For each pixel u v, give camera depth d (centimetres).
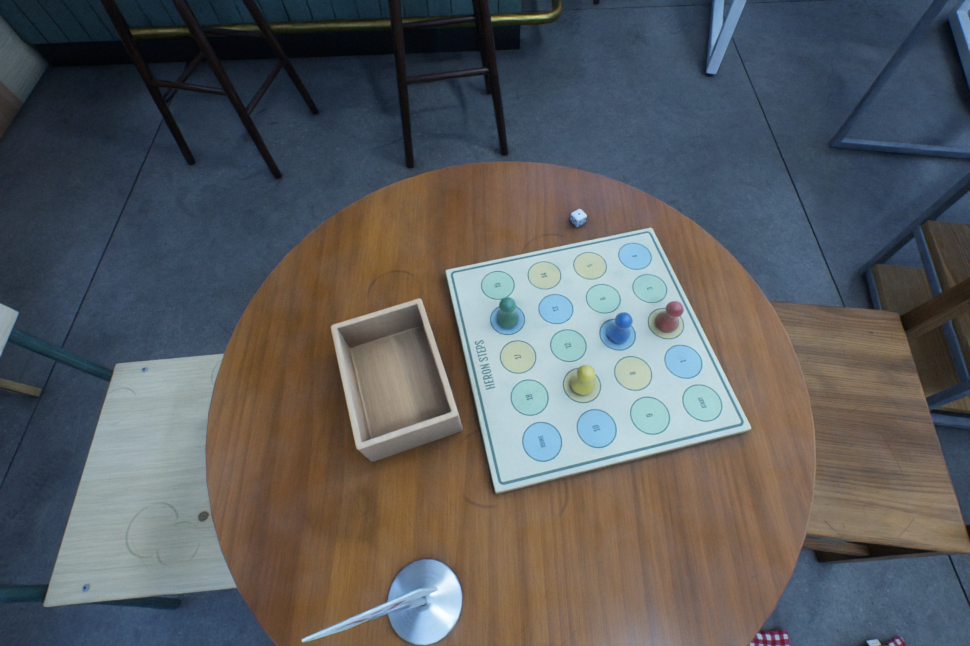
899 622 104.0
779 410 50.9
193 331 142.0
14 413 131.4
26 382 135.6
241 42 196.1
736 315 56.3
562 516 46.5
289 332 56.7
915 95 182.1
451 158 172.6
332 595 43.9
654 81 189.6
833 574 108.6
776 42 199.2
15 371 137.3
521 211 64.5
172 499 76.4
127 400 84.5
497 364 52.9
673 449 48.6
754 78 189.0
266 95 191.4
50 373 137.0
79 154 178.3
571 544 45.4
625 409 50.1
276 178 169.5
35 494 121.2
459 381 53.3
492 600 43.4
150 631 106.7
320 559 45.3
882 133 173.1
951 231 120.8
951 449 120.8
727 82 188.2
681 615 42.5
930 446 76.6
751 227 154.9
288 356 55.3
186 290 148.9
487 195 66.0
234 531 46.6
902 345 84.9
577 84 189.9
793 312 88.5
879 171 164.7
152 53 199.4
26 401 133.0
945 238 119.8
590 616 42.6
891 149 167.5
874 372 82.7
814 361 83.9
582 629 42.2
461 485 48.1
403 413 51.1
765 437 49.6
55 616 108.5
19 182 172.3
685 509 46.6
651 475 48.1
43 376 136.4
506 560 44.9
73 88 196.5
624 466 48.6
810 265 147.5
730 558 44.5
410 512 47.1
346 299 58.7
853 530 71.2
